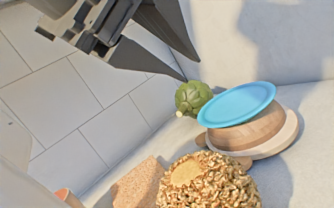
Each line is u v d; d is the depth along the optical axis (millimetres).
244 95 309
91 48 118
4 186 123
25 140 171
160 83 574
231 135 267
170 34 155
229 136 269
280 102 351
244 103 288
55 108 426
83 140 455
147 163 375
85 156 455
